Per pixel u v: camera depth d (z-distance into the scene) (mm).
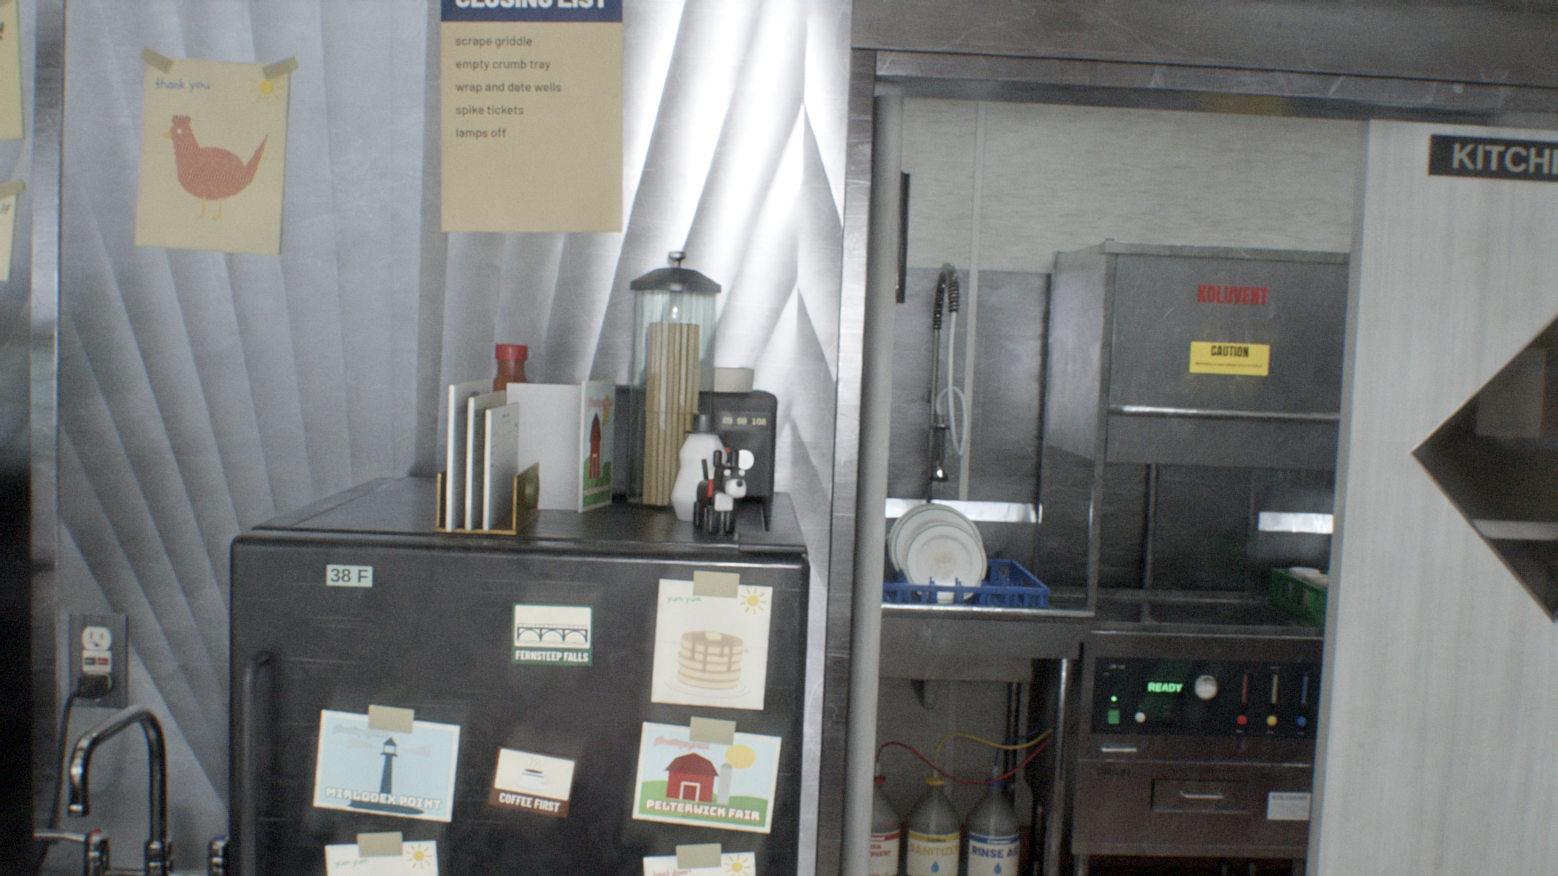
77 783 1402
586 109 1706
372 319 1718
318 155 1703
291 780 1192
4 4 1679
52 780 1744
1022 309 4386
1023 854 4509
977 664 3818
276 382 1721
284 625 1182
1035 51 1704
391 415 1727
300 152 1702
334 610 1183
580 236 1717
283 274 1712
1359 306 1789
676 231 1719
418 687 1189
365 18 1692
